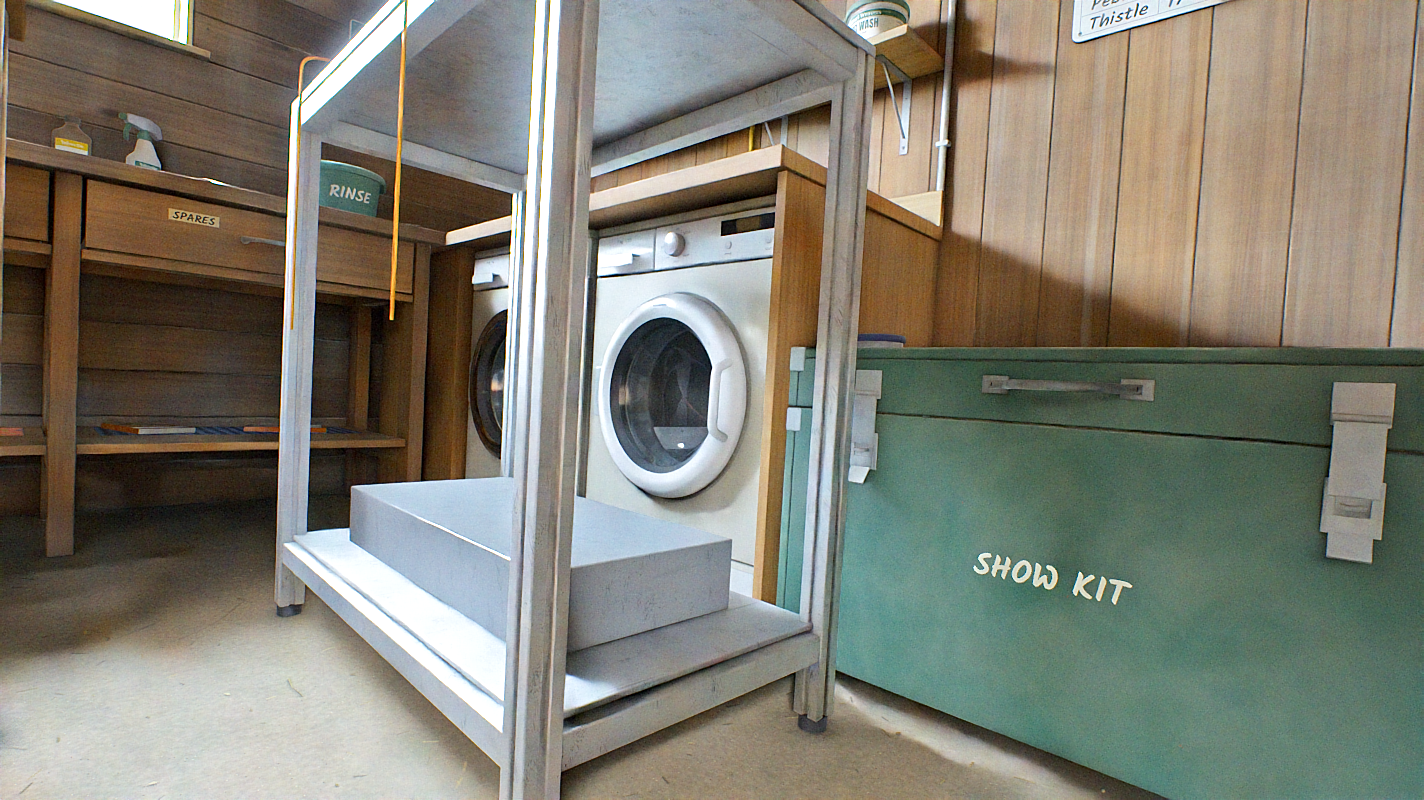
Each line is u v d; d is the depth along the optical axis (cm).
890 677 96.7
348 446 191.0
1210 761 70.7
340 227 185.2
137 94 192.6
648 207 148.0
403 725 85.3
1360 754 62.7
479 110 112.6
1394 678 61.3
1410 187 108.7
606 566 77.6
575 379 57.8
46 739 77.0
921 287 159.2
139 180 149.8
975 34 159.2
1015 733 84.6
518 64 95.2
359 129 122.6
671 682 71.5
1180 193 130.7
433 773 75.4
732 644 80.4
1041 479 82.9
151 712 84.5
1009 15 153.8
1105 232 139.7
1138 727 75.3
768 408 119.9
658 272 150.0
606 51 90.1
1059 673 81.1
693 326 135.9
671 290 147.0
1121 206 137.7
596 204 150.8
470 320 207.4
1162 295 132.6
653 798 73.2
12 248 138.5
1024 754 87.0
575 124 56.7
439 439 213.7
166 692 89.8
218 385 212.1
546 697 58.5
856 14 161.9
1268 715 67.5
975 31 159.2
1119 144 138.0
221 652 103.3
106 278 190.5
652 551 83.4
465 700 65.1
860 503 100.5
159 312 199.8
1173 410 73.5
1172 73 131.8
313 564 106.4
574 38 56.3
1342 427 63.4
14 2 64.2
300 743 79.7
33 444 144.7
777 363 119.4
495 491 120.4
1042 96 148.6
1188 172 129.8
